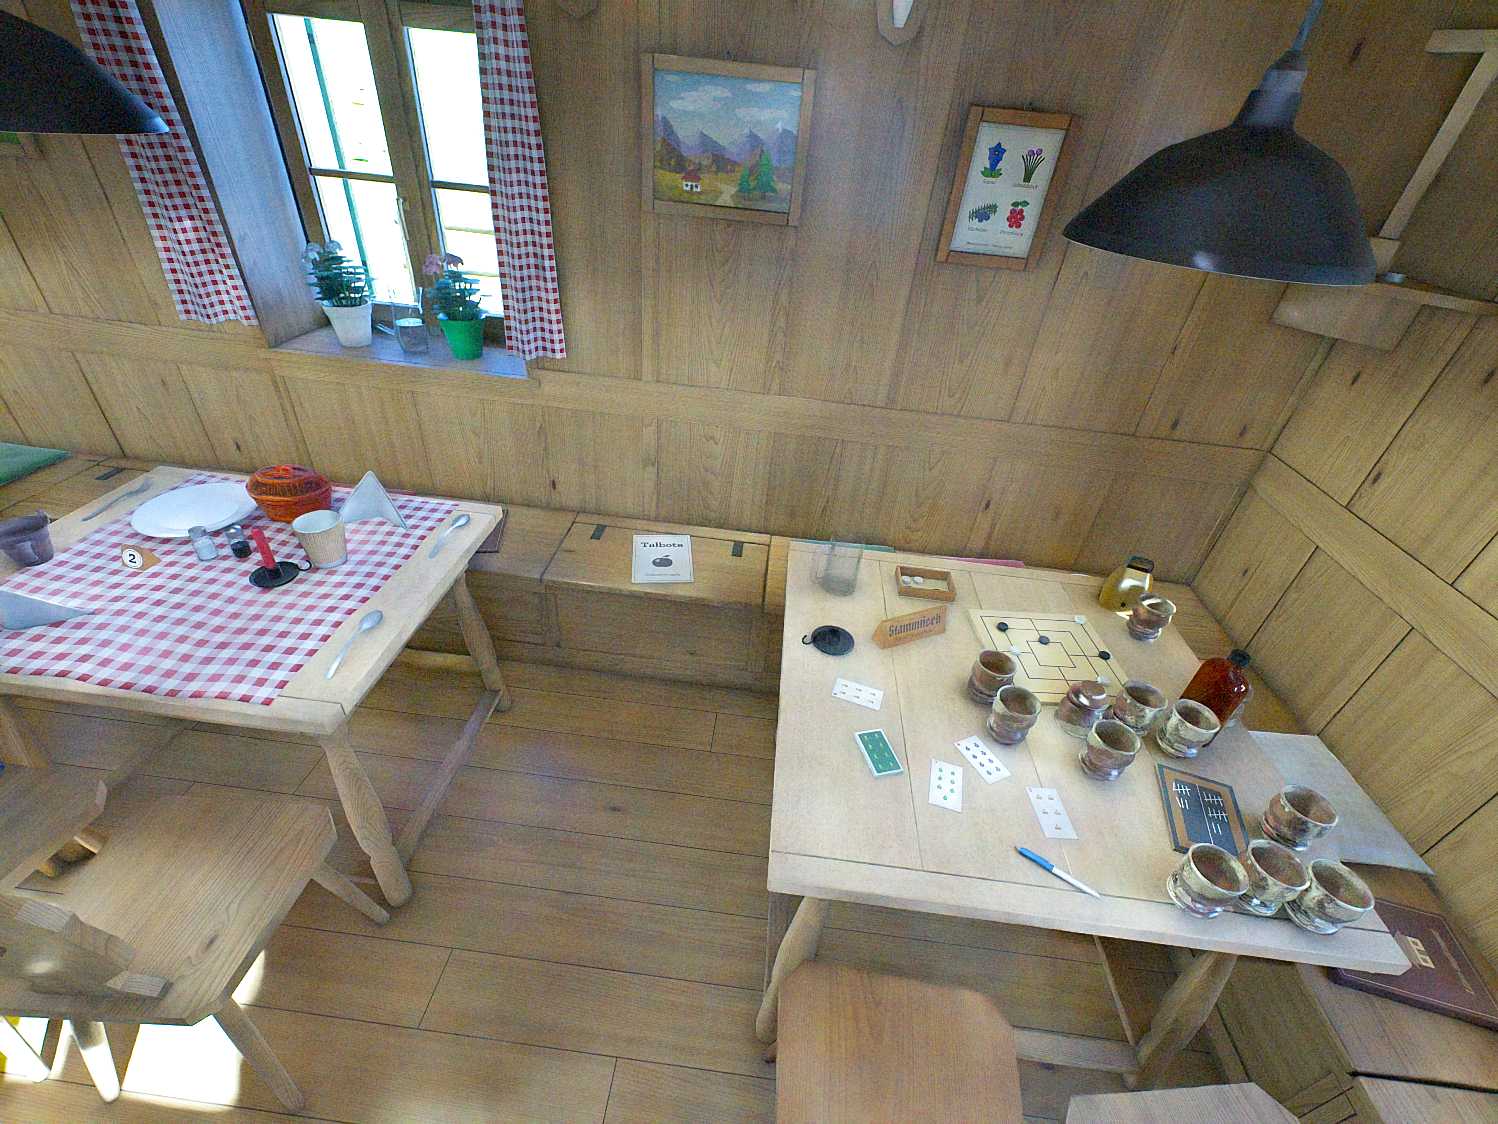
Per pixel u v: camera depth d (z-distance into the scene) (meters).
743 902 1.722
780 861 1.023
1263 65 1.526
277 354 2.150
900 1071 1.059
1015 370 1.976
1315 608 1.806
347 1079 1.351
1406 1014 1.196
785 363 2.028
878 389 2.048
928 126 1.651
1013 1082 1.059
